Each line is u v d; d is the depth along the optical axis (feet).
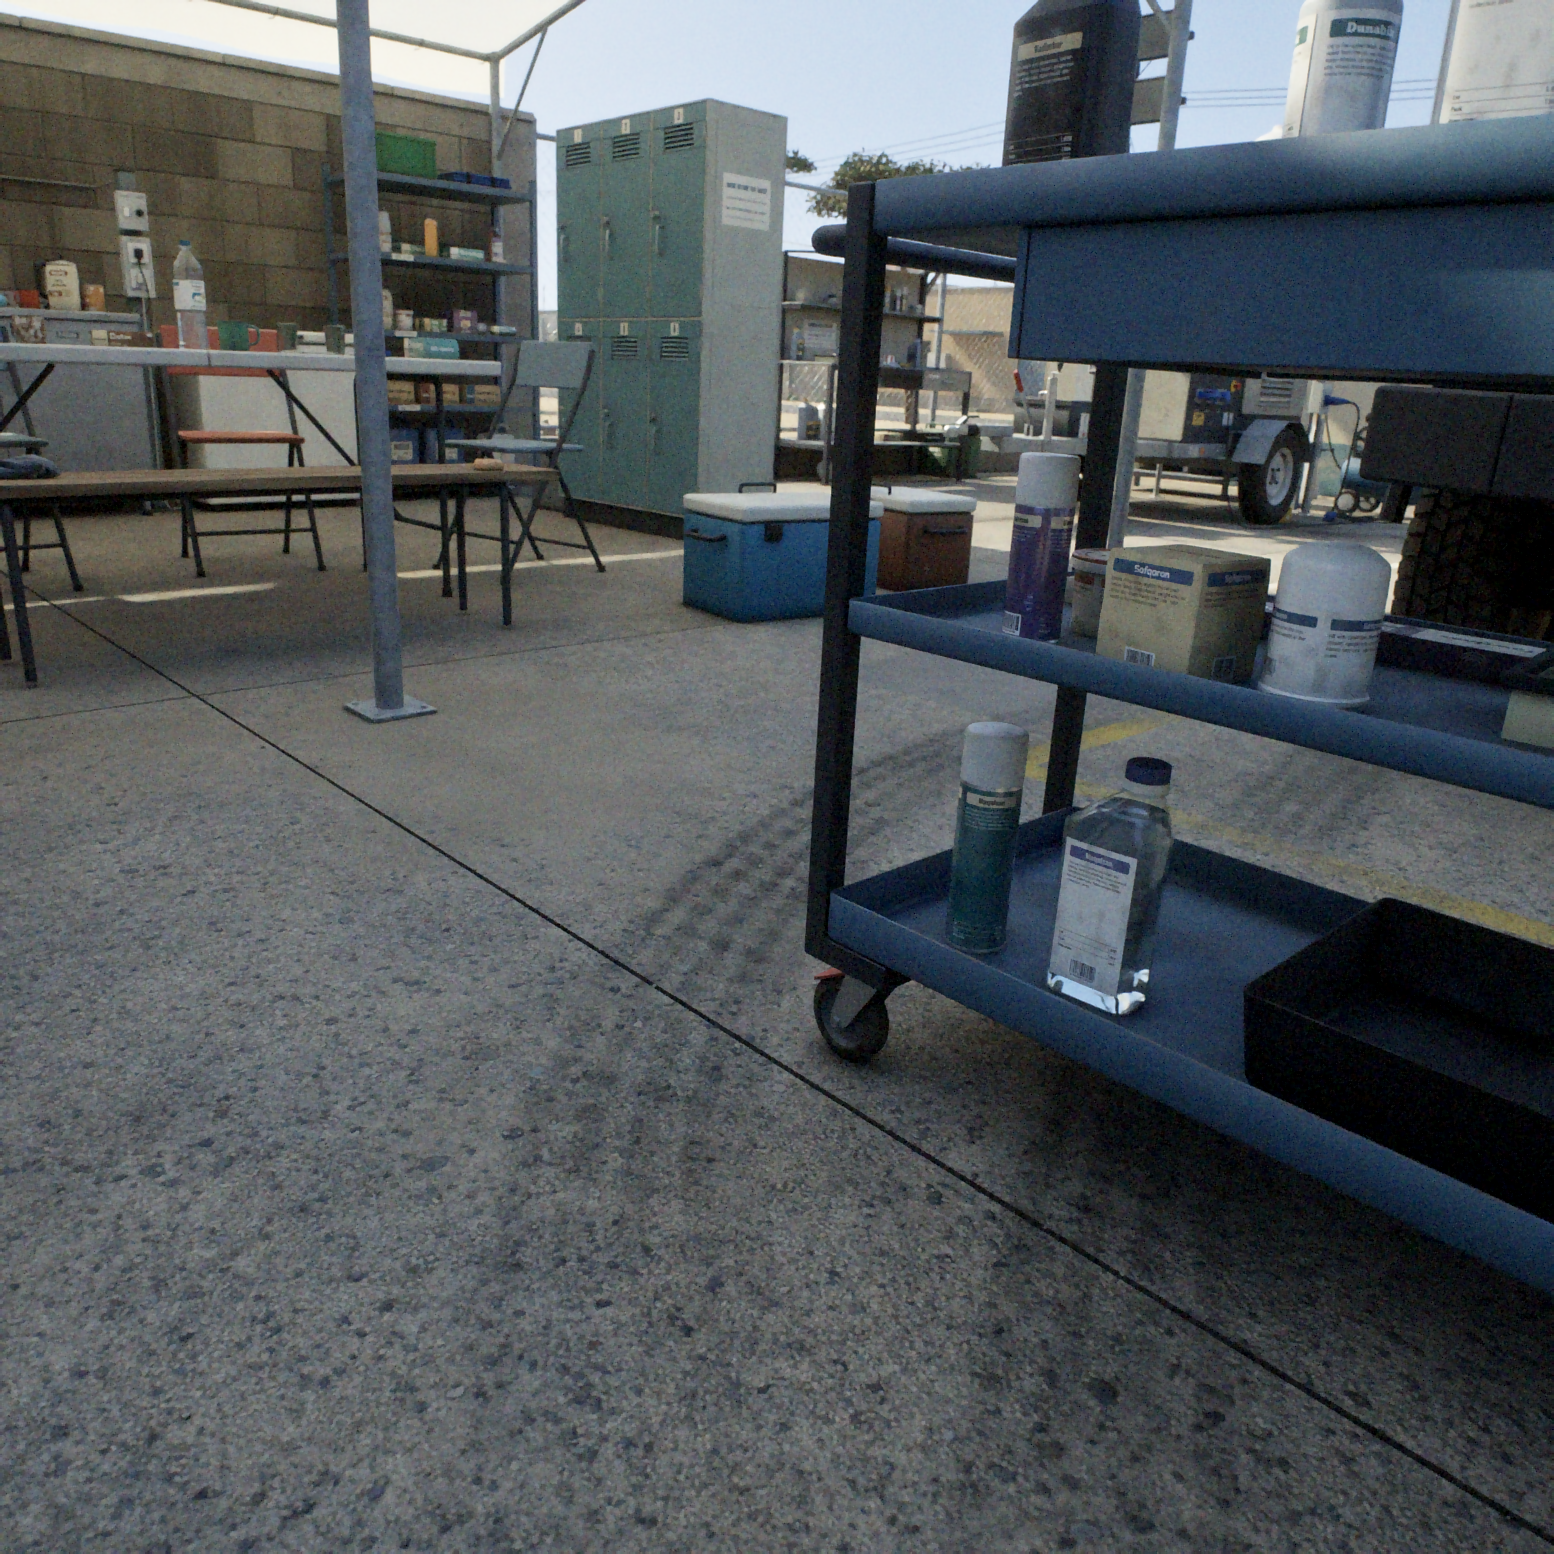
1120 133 3.164
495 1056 4.345
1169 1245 3.529
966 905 4.040
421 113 21.757
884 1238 3.510
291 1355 2.983
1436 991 3.858
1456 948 3.807
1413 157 2.373
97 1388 2.849
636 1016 4.664
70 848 5.960
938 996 4.926
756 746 8.145
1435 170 2.349
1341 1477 2.769
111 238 18.963
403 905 5.517
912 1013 4.783
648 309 17.501
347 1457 2.708
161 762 7.277
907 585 14.364
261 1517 2.551
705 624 12.042
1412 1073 2.968
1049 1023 3.501
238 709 8.442
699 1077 4.278
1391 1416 2.945
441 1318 3.130
